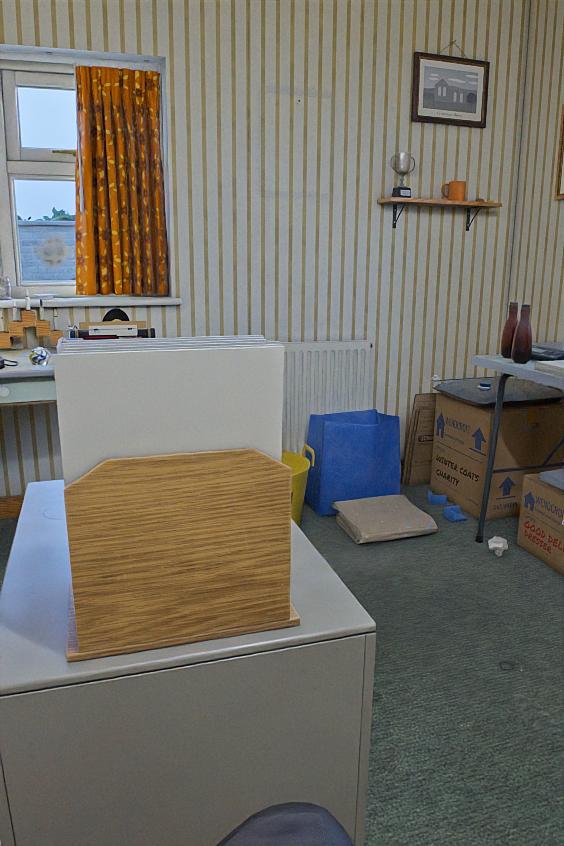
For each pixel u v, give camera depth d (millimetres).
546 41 2825
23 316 2493
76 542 581
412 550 2466
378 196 2910
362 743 720
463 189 2910
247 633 661
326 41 2670
